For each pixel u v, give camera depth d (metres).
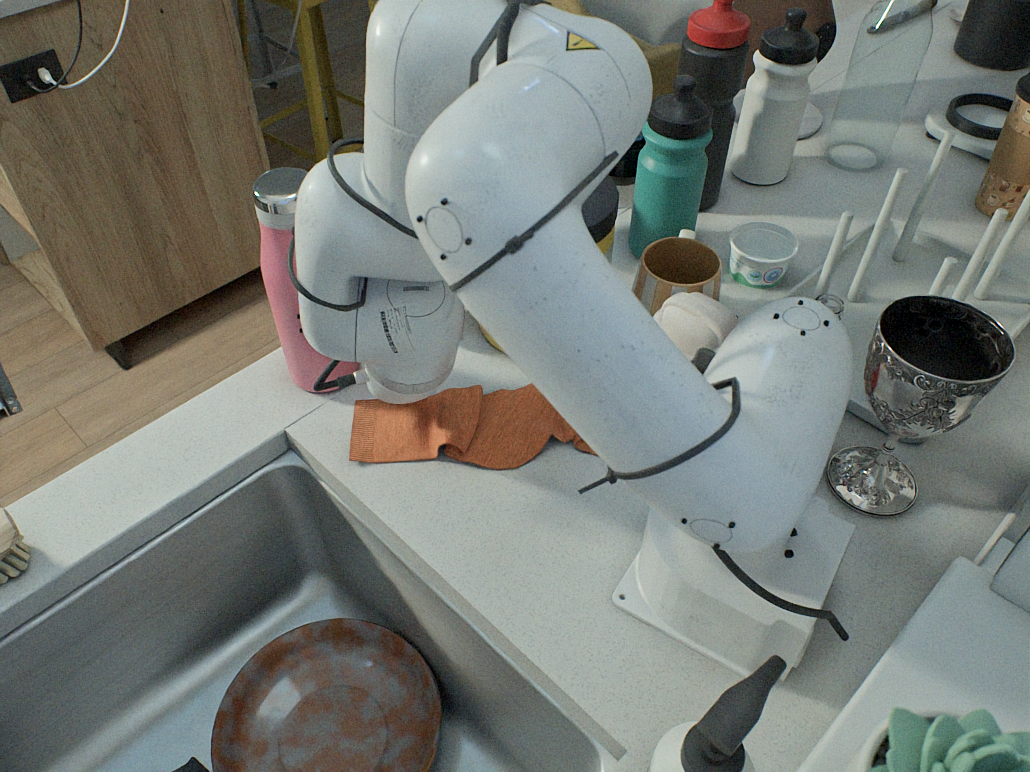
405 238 0.535
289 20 3.595
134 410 2.045
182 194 1.988
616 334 0.375
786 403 0.431
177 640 0.839
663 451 0.397
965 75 1.271
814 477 0.427
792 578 0.595
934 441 0.777
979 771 0.309
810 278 0.917
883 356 0.617
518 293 0.376
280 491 0.832
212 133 1.961
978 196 1.028
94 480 0.755
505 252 0.367
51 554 0.702
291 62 3.322
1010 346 0.612
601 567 0.688
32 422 2.021
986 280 0.889
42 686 0.738
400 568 0.746
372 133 0.496
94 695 0.793
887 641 0.641
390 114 0.474
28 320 2.276
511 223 0.363
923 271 0.941
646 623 0.653
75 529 0.719
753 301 0.916
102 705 0.809
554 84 0.393
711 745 0.467
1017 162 0.959
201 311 2.295
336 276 0.561
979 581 0.464
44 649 0.717
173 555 0.771
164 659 0.840
